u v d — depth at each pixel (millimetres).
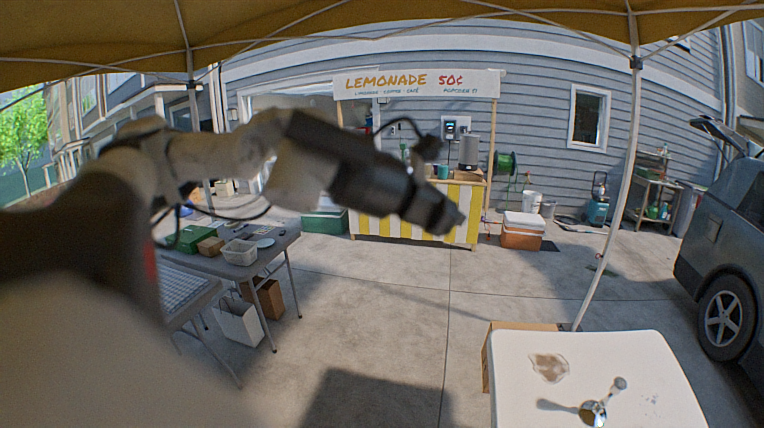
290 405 1182
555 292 1922
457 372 1354
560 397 488
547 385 533
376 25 3379
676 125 2312
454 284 2188
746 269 497
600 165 3156
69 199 100
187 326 1691
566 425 410
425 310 1904
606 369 516
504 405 510
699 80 1711
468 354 1471
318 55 3787
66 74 635
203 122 5004
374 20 1097
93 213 96
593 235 2859
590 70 2675
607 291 1799
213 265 1238
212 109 4690
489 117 3482
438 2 982
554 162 3409
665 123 2416
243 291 1793
